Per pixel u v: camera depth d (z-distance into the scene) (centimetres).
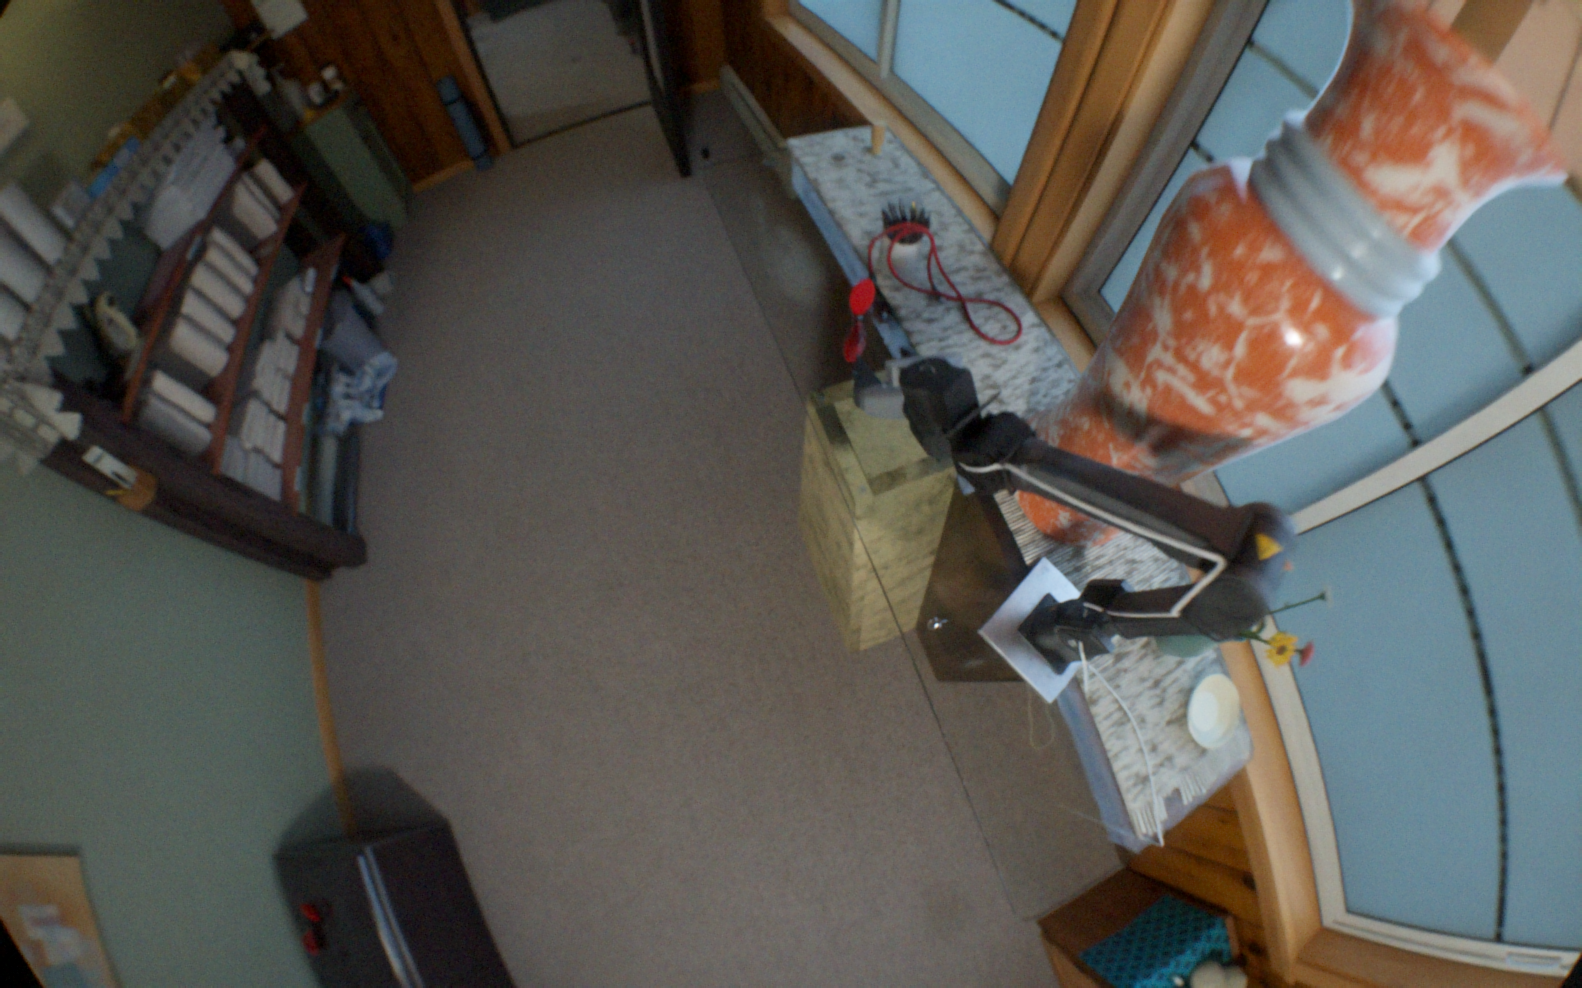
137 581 62.7
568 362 179.2
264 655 105.4
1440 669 33.2
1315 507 55.3
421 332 187.4
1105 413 54.2
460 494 158.9
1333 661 53.9
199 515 87.0
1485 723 23.8
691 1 201.8
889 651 141.9
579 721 132.3
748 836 121.1
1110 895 101.6
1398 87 12.5
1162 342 40.3
